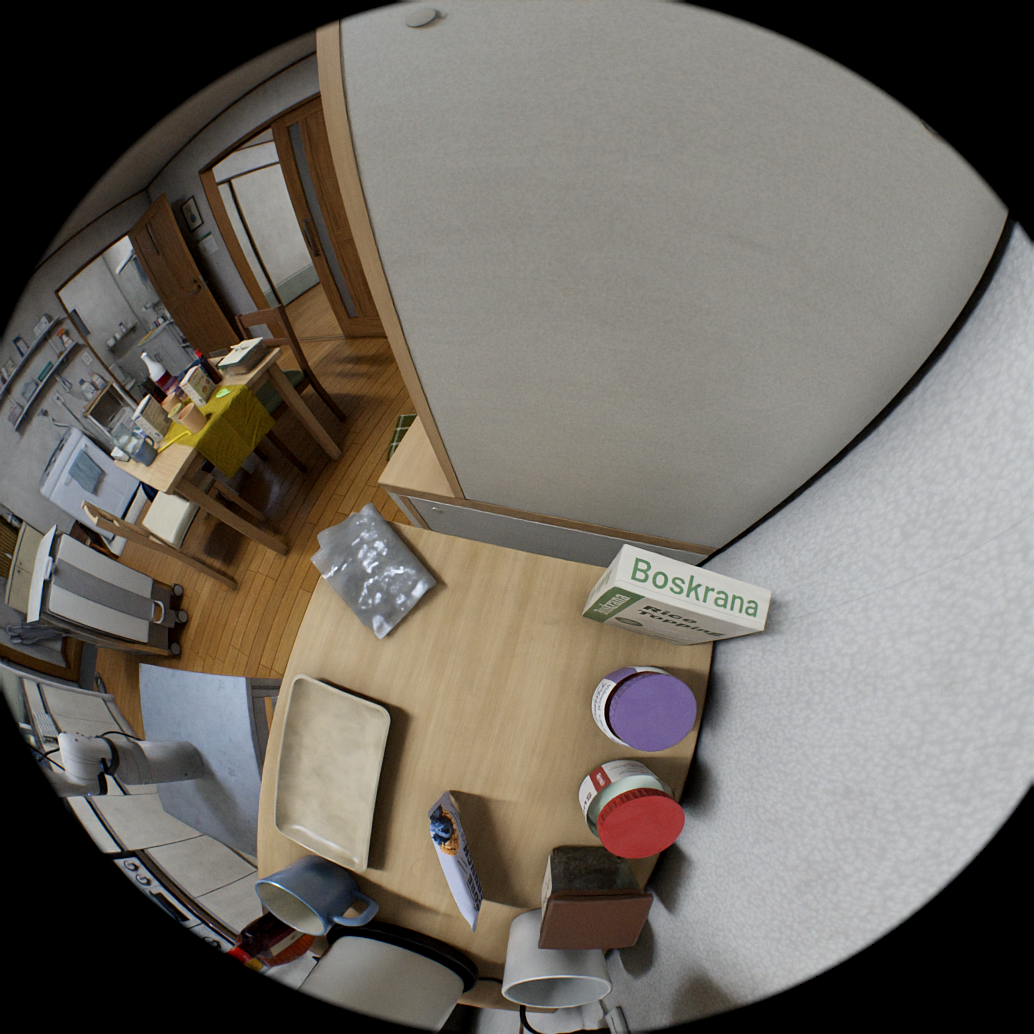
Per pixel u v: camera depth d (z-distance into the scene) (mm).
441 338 167
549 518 358
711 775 202
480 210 94
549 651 284
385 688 261
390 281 132
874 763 71
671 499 269
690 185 68
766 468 201
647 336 140
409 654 279
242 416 821
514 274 124
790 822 95
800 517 214
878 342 90
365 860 149
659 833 135
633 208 84
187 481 681
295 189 868
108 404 1037
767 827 108
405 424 1537
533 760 234
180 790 216
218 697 358
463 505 378
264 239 1854
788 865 68
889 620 105
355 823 180
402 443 402
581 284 123
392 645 282
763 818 117
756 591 177
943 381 76
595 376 173
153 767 158
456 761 231
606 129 53
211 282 1395
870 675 104
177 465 628
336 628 287
